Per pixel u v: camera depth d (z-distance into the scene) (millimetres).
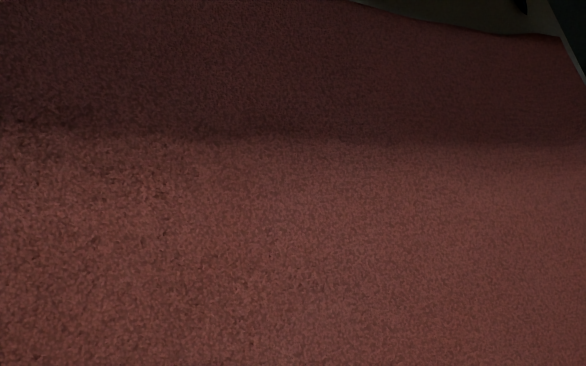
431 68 497
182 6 381
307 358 311
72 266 271
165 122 334
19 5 320
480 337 382
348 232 366
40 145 290
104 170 302
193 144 336
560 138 553
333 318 331
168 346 277
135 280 282
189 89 354
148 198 307
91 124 310
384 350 338
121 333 269
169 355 275
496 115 515
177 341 280
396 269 372
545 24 661
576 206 513
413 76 478
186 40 371
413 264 382
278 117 381
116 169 305
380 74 457
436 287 383
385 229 383
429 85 484
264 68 395
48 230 273
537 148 524
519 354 393
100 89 323
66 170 291
